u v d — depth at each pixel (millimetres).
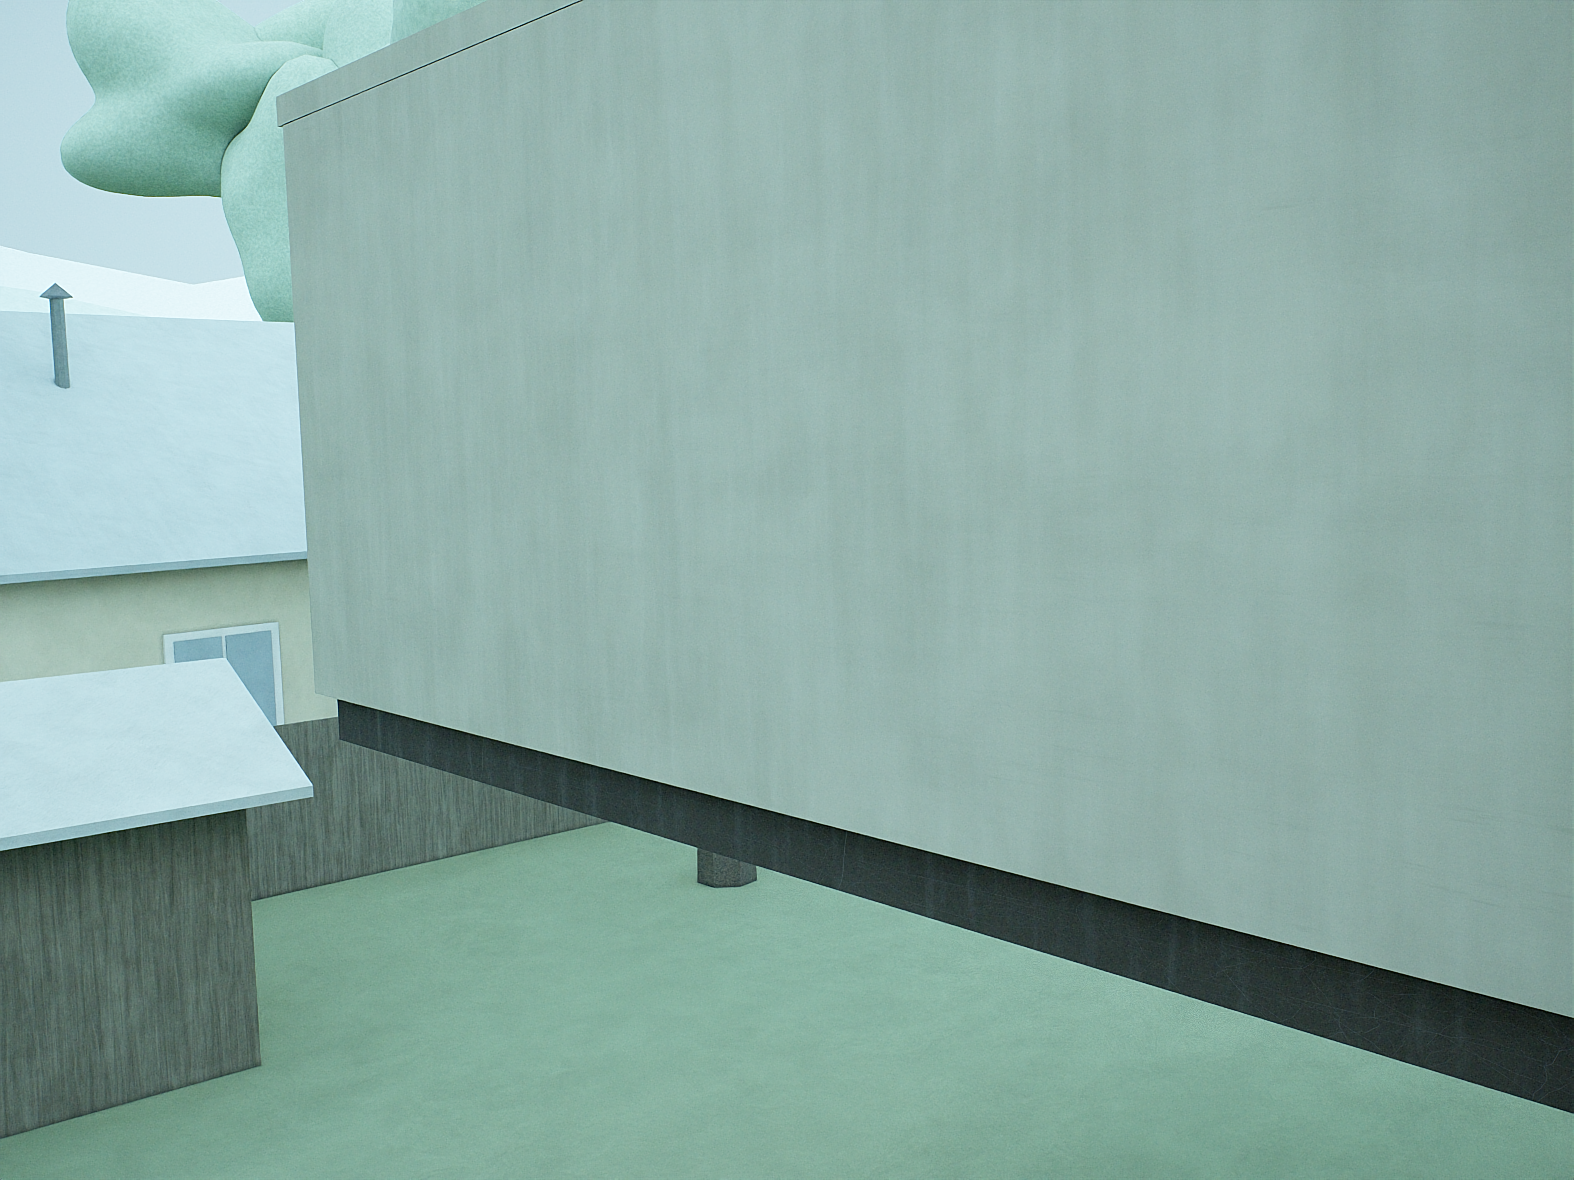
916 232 3497
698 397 4158
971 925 3658
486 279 4944
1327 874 2846
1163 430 3037
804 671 3920
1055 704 3304
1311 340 2781
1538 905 2557
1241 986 3102
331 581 6021
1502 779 2584
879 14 3528
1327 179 2732
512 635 5007
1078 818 3282
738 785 4166
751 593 4055
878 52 3541
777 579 3970
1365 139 2673
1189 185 2947
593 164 4439
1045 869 3364
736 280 3995
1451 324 2586
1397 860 2739
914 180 3489
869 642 3728
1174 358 3004
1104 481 3156
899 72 3496
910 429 3563
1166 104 2970
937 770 3589
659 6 4144
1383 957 2775
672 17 4106
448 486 5247
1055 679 3298
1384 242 2662
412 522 5467
